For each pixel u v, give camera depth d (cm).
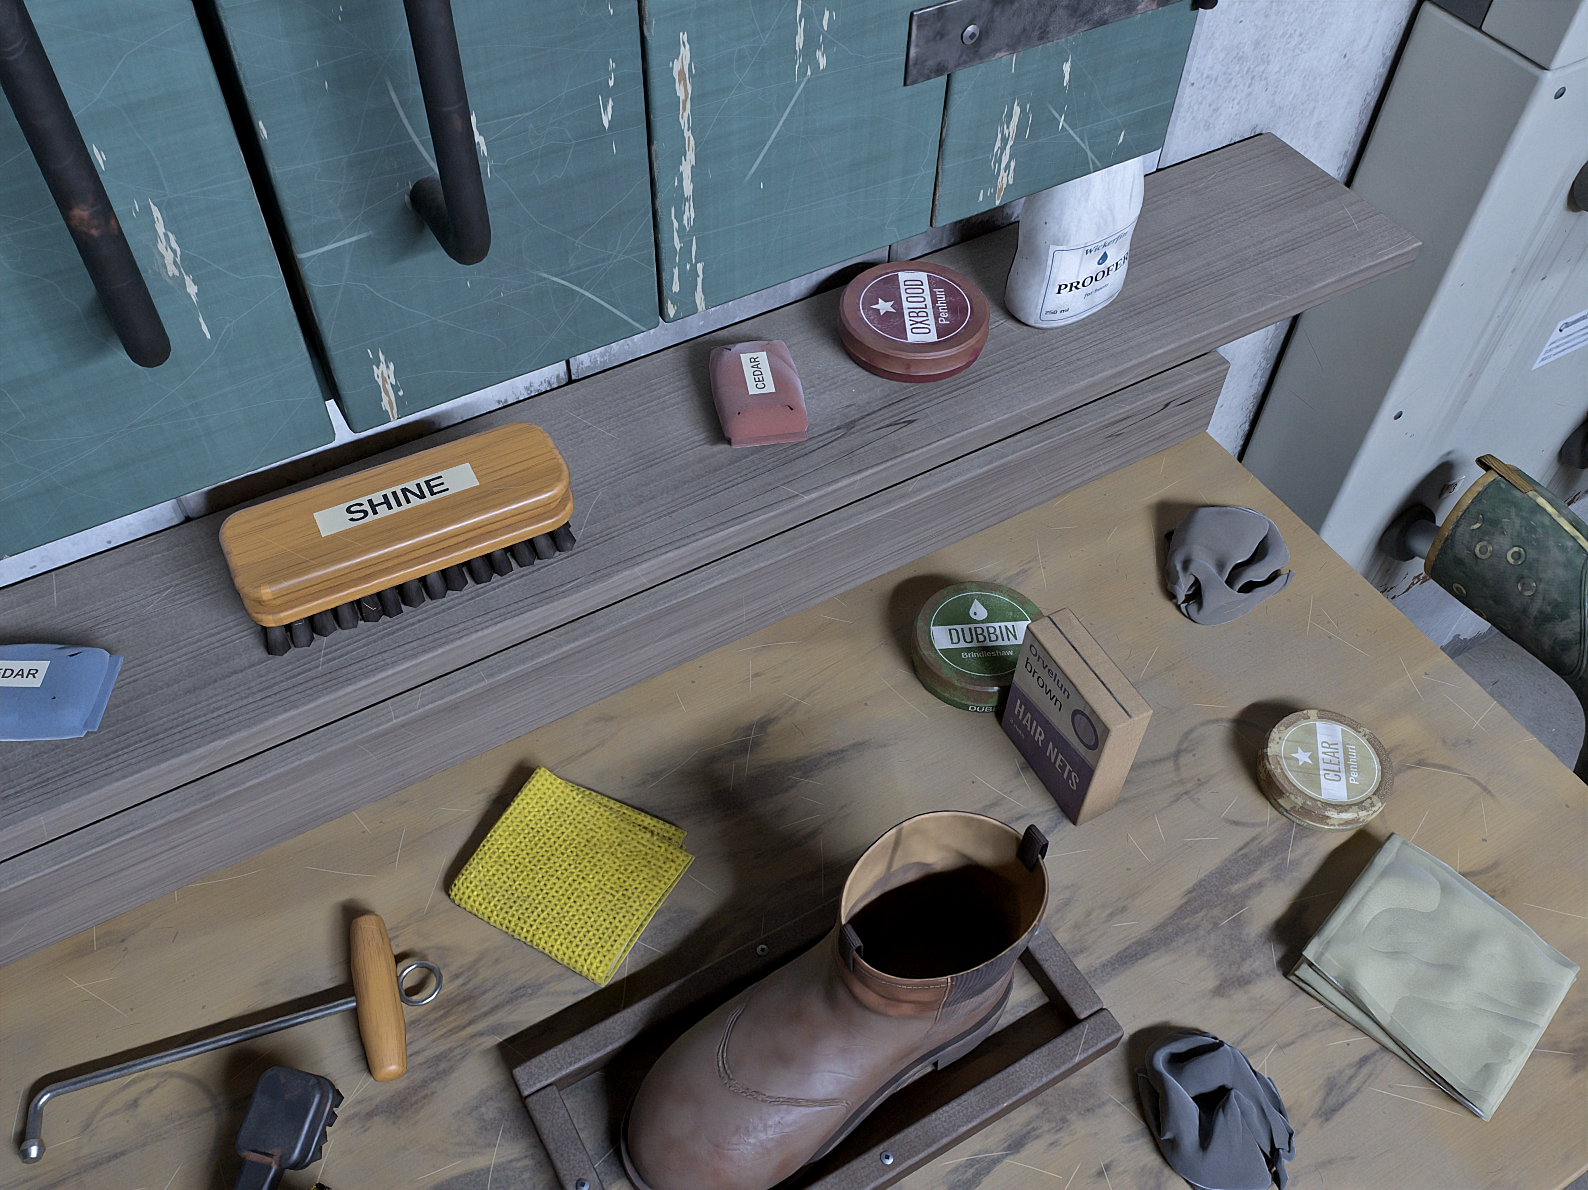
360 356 35.8
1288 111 87.7
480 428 69.5
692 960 79.4
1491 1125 74.2
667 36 33.8
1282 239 80.3
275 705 58.8
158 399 33.7
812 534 90.7
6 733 56.2
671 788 86.5
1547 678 199.4
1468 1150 73.4
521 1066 73.2
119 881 78.3
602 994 78.0
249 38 28.8
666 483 67.3
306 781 80.6
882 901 73.4
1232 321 75.7
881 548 95.0
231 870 82.5
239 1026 76.5
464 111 28.5
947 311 72.5
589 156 35.1
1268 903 82.2
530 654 84.2
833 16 36.0
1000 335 74.6
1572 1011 78.3
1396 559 119.5
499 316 37.2
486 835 82.8
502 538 61.1
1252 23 80.1
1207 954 80.1
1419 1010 76.1
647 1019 74.9
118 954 79.1
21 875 74.4
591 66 33.4
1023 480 98.3
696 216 38.3
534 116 33.5
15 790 56.0
